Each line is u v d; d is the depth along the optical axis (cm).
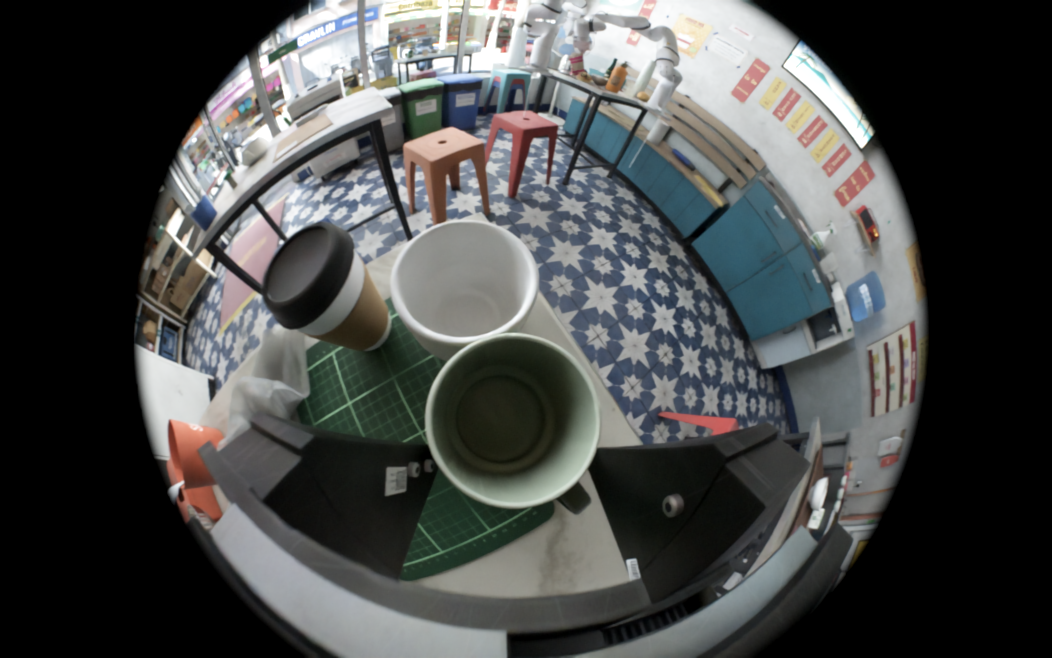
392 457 5.9
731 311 135.4
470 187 122.7
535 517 14.9
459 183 115.1
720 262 122.3
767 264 89.7
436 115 119.8
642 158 130.5
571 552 14.2
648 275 125.3
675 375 107.1
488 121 161.9
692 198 118.2
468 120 140.6
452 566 11.8
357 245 96.8
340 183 109.1
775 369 132.4
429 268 15.7
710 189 110.6
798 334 87.2
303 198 99.6
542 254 114.3
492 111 169.9
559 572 13.2
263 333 68.9
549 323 20.8
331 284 8.1
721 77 48.3
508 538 13.8
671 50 35.4
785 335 98.4
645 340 109.9
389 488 5.2
